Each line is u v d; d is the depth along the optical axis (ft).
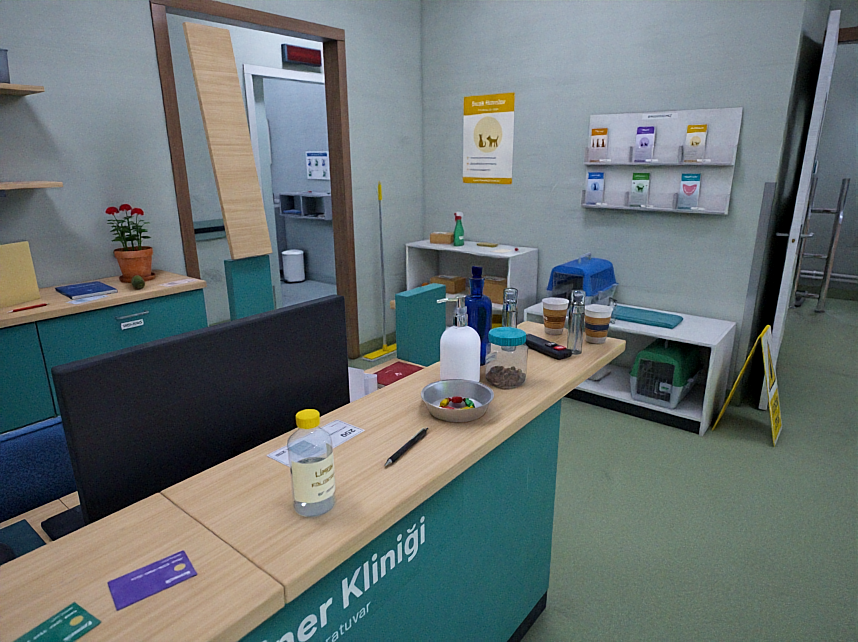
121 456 2.791
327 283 21.370
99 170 8.372
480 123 12.826
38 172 7.774
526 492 5.043
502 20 11.922
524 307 12.552
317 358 3.712
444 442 3.099
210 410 3.144
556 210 12.147
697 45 9.753
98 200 8.433
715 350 9.157
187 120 13.740
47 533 3.534
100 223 8.511
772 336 10.144
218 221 14.793
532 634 5.694
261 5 9.952
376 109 12.580
